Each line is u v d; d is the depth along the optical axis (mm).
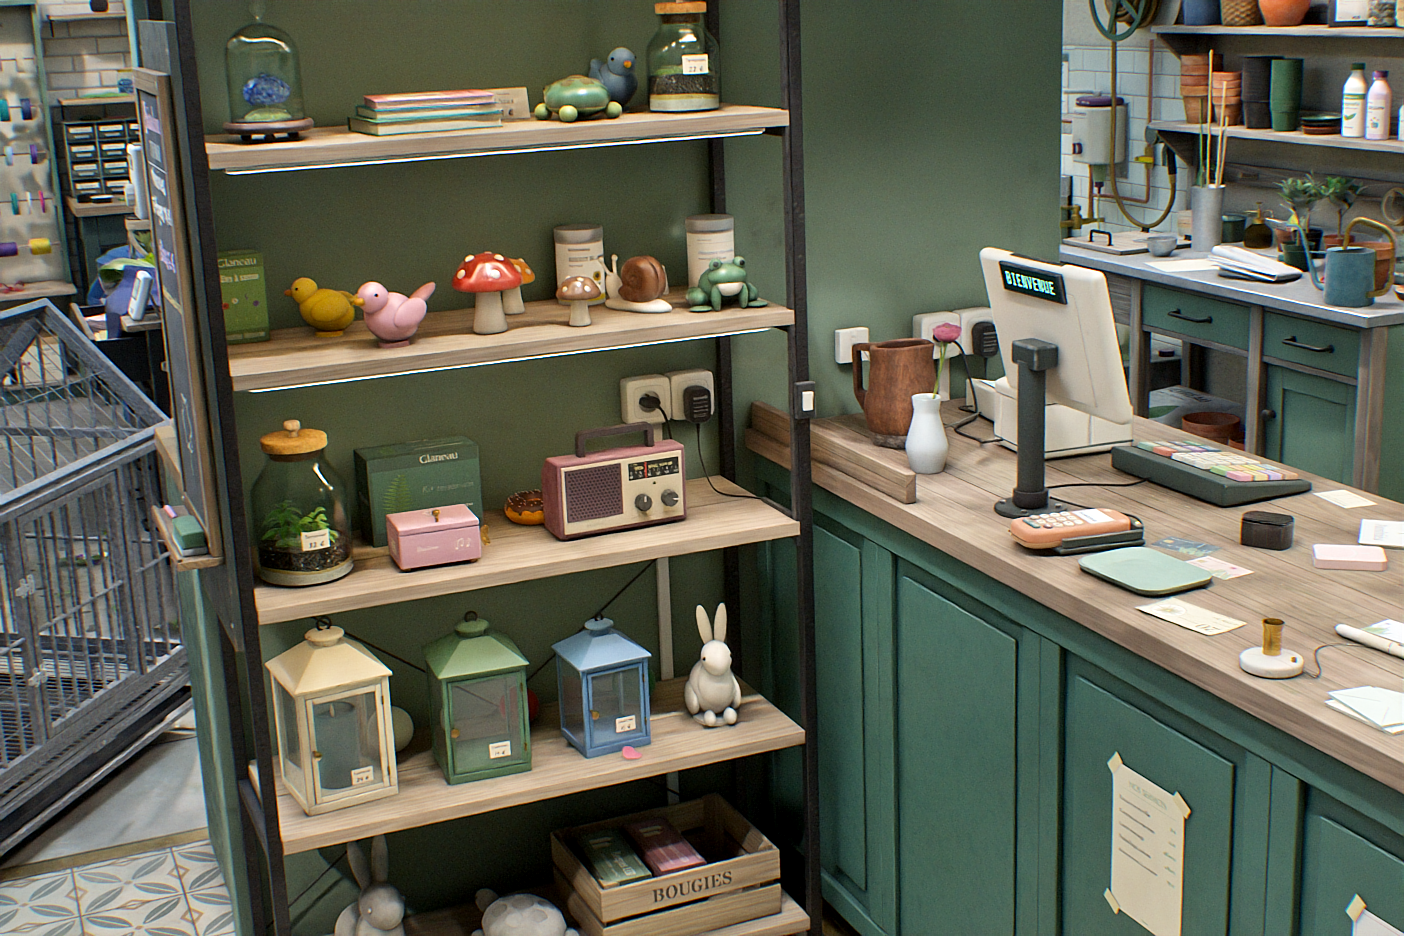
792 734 3118
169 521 2859
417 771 3027
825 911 3310
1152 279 5185
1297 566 2461
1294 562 2476
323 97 2920
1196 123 5650
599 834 3297
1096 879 2465
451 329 2890
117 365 5182
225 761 3107
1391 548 2511
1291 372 4764
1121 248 5492
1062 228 6614
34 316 4238
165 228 2671
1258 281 4942
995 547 2593
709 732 3134
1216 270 5141
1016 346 2705
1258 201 5478
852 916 3205
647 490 3003
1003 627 2614
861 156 3319
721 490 3227
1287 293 4751
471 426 3143
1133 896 2384
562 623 3297
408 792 2950
